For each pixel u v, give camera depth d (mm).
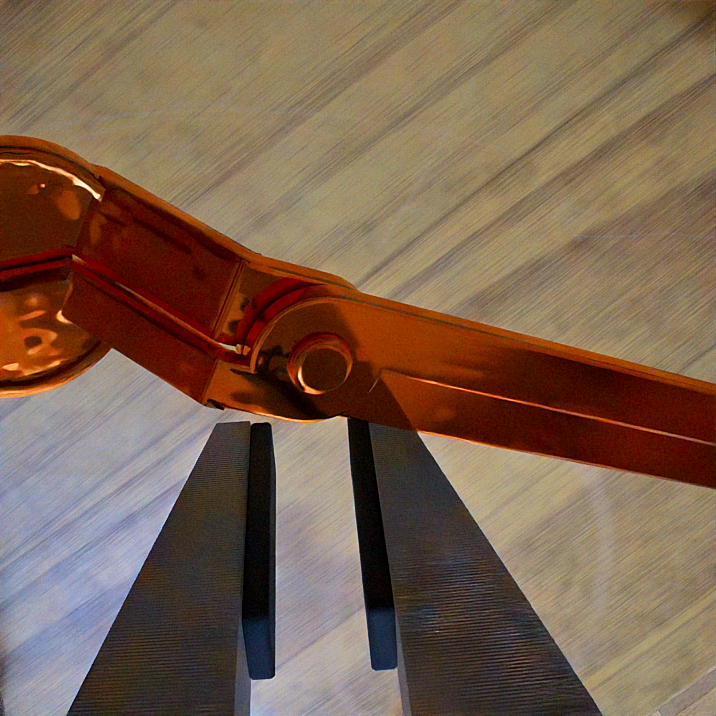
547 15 162
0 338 102
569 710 74
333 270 173
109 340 101
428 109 165
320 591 197
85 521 183
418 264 175
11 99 154
